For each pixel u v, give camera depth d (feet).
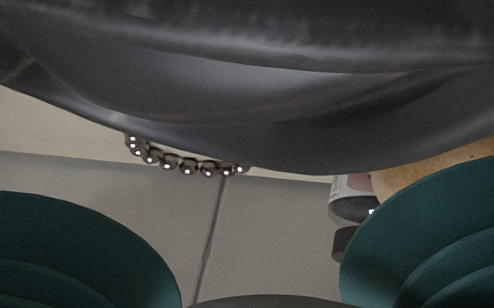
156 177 2.280
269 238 2.180
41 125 2.070
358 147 0.855
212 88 0.768
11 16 0.681
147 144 2.063
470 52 0.627
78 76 0.834
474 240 0.258
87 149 2.187
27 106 1.966
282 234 2.182
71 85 0.869
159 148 2.106
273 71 0.741
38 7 0.658
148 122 1.047
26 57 0.972
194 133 1.036
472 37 0.620
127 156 2.195
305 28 0.623
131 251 0.285
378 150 0.831
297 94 0.757
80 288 0.267
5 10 0.678
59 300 0.264
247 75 0.749
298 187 2.234
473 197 0.269
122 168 2.300
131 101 0.831
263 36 0.629
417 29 0.619
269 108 0.783
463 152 1.313
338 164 0.899
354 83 0.739
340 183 1.764
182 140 1.046
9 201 0.275
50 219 0.276
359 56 0.632
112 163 2.309
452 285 0.244
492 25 0.618
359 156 0.859
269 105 0.777
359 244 0.285
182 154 2.123
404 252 0.278
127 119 1.048
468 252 0.258
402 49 0.627
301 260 2.148
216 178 2.264
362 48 0.627
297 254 2.156
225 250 2.176
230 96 0.773
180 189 2.259
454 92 0.742
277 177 2.185
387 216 0.278
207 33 0.635
